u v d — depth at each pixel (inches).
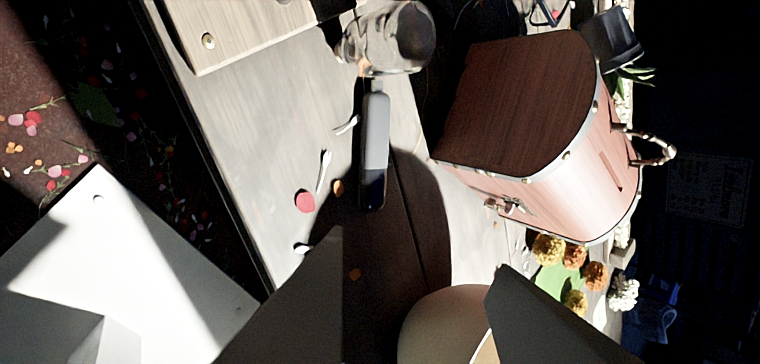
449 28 14.33
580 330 2.20
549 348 2.31
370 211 12.37
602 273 25.66
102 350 26.86
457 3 14.41
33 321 28.00
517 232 20.11
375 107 11.78
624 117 25.00
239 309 38.07
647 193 111.01
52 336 28.85
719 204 97.06
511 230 19.66
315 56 10.84
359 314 13.47
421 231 15.01
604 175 12.04
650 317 110.29
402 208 14.10
